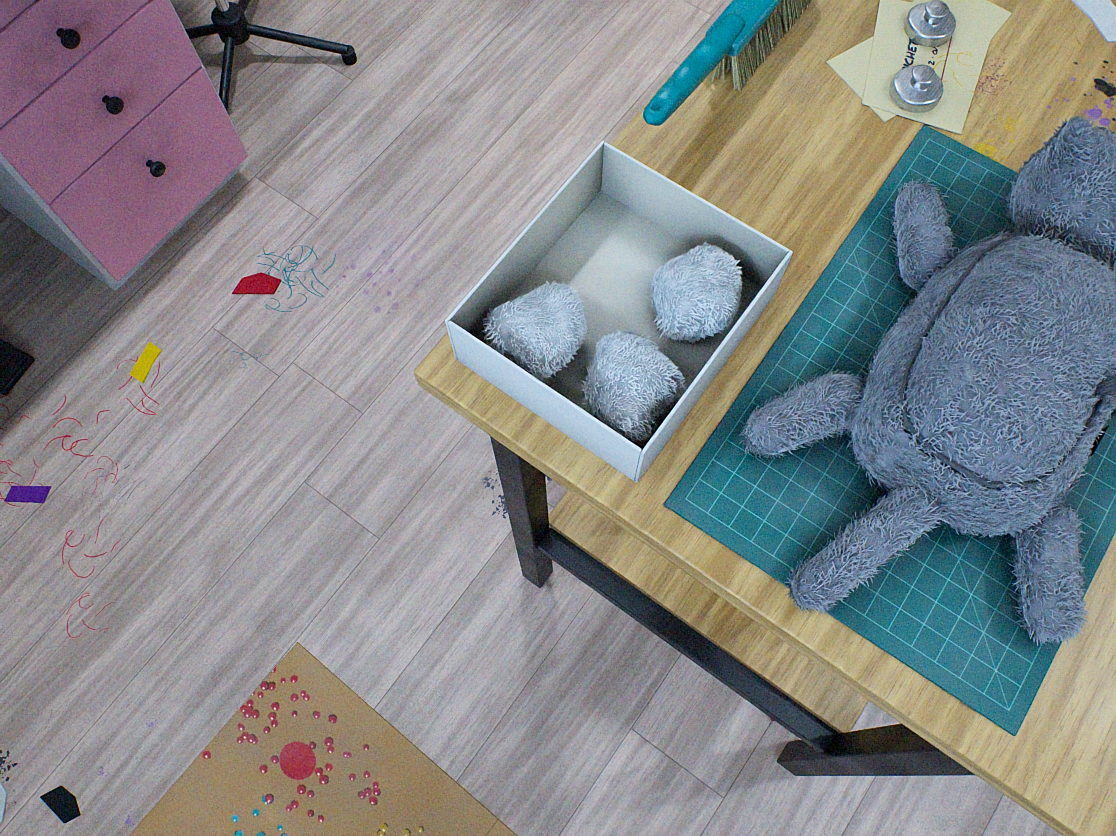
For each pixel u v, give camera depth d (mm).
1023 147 837
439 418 1711
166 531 1635
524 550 1370
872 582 664
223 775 1476
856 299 775
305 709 1513
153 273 1838
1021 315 642
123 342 1780
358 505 1649
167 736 1503
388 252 1849
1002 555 691
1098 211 688
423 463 1678
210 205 1898
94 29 1376
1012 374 623
